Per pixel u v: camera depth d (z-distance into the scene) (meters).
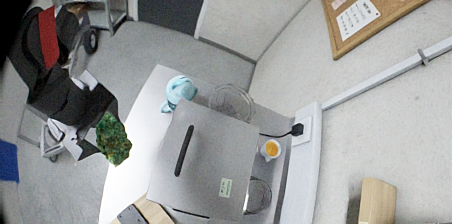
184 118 0.281
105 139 0.207
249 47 1.569
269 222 0.537
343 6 0.519
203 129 0.293
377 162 0.296
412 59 0.227
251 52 1.633
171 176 0.249
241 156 0.317
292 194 0.456
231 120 0.324
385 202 0.196
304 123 0.502
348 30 0.466
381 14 0.320
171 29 1.396
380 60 0.337
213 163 0.288
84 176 0.780
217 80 1.530
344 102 0.440
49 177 0.543
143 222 0.337
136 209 0.338
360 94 0.389
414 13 0.210
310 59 0.696
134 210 0.334
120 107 1.045
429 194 0.168
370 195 0.180
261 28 1.316
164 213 0.380
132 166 0.380
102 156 0.903
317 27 0.719
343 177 0.370
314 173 0.428
